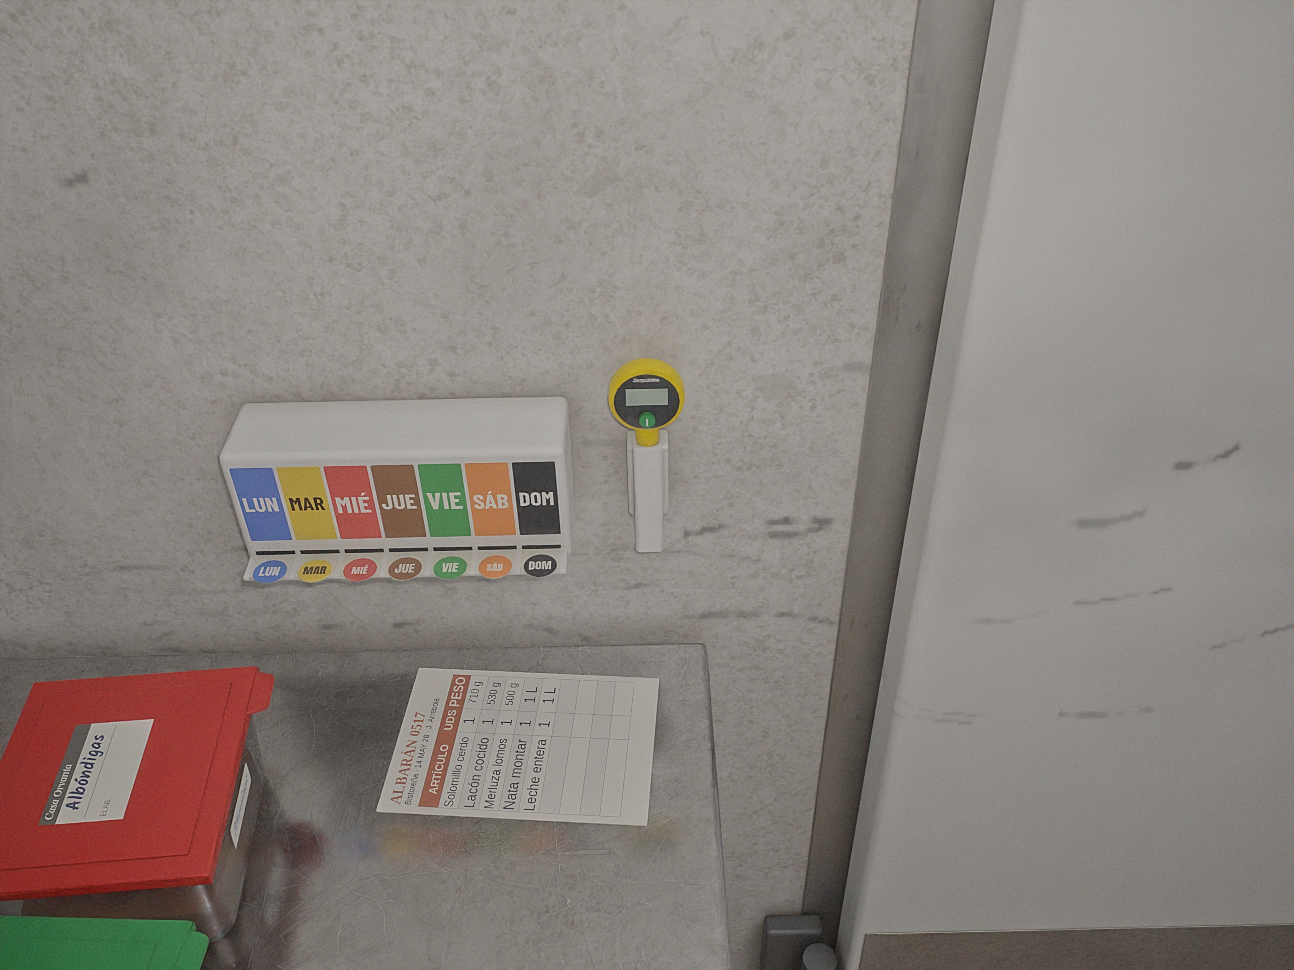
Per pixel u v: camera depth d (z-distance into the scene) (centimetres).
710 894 83.2
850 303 83.5
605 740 94.0
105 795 78.0
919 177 77.0
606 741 93.9
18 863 74.0
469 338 84.9
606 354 85.9
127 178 76.6
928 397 85.8
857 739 114.4
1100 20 63.1
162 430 89.7
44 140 74.9
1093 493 84.5
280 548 88.1
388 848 86.6
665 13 70.4
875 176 77.3
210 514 95.2
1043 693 98.6
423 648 105.7
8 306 82.6
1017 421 80.3
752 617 103.8
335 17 70.3
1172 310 74.8
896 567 99.6
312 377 86.8
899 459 92.1
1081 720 100.9
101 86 72.8
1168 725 101.5
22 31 70.6
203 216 78.4
